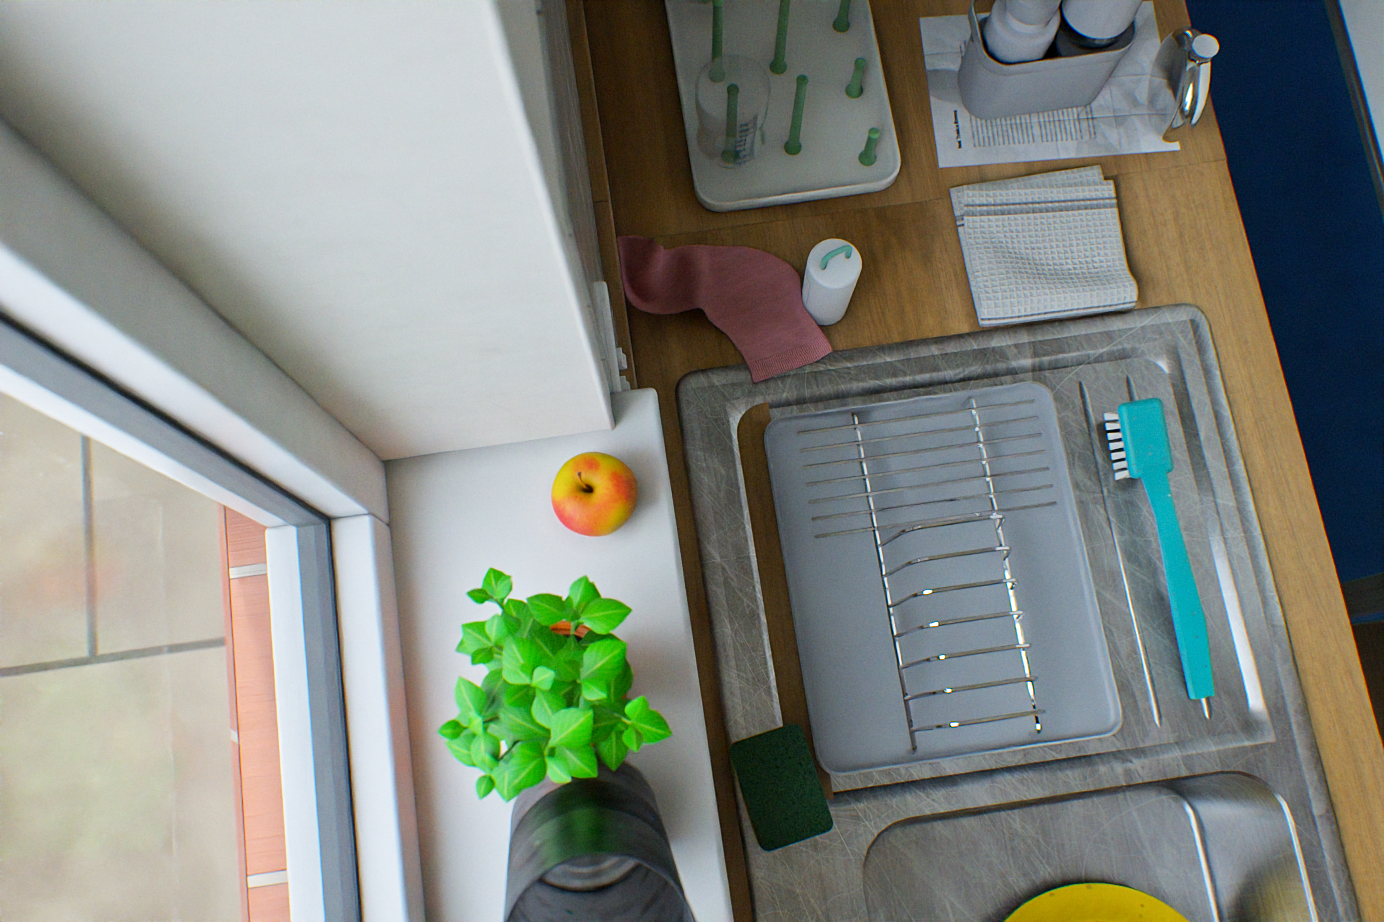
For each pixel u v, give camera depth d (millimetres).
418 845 805
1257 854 1076
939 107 1171
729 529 1077
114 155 432
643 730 695
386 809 766
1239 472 1083
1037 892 1169
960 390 1111
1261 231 1866
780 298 1126
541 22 622
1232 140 1901
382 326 623
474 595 700
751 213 1149
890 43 1188
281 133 433
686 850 807
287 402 659
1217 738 1036
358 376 691
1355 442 1789
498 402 775
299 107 419
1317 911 1000
